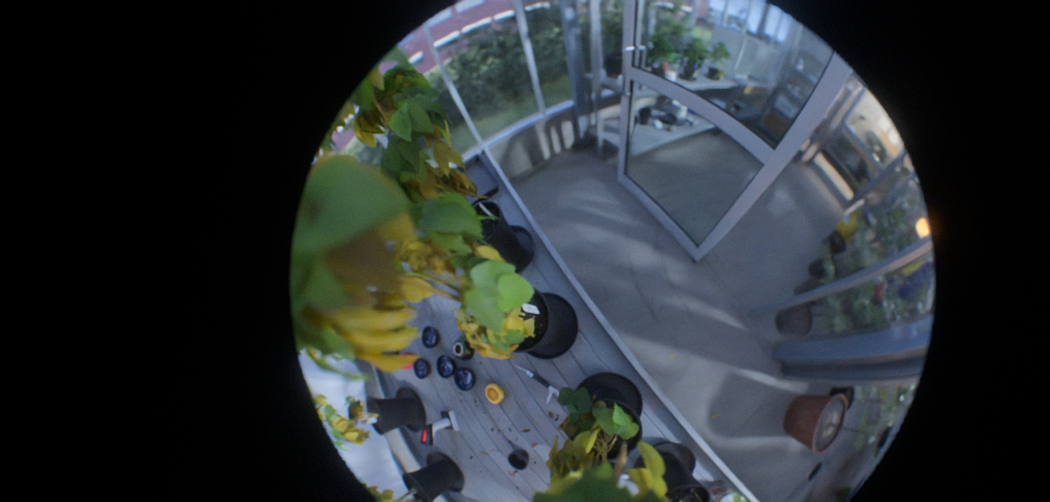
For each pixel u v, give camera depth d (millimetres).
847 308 1422
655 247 1577
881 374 380
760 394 1250
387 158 173
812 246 1620
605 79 1110
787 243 1616
